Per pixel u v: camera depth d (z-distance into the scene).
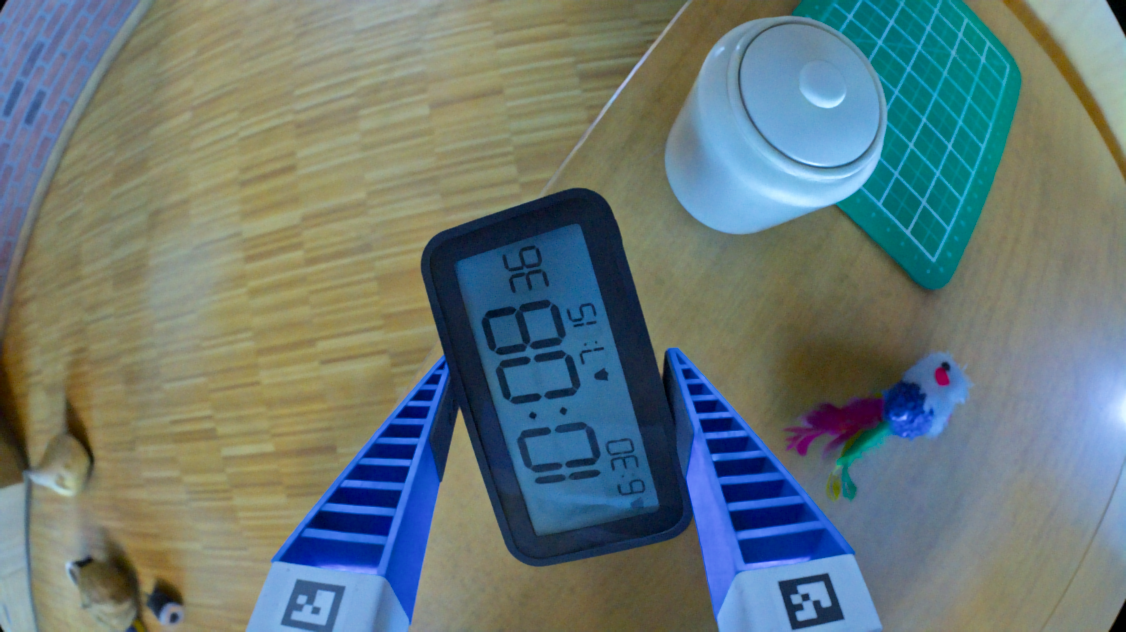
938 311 0.257
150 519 1.019
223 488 1.014
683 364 0.183
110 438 1.024
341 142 1.014
